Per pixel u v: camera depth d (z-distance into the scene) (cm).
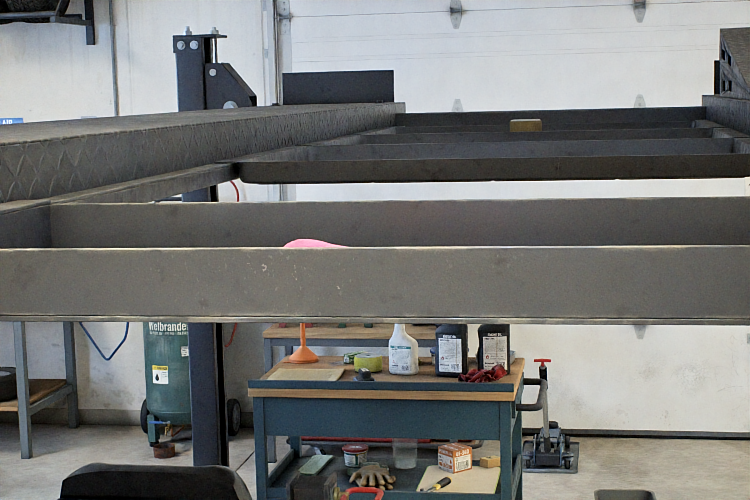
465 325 443.3
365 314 106.0
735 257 100.3
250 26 692.8
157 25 701.7
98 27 707.7
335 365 469.4
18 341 662.8
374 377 449.1
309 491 205.0
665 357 670.7
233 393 720.1
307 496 205.3
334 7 678.4
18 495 609.5
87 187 178.9
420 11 670.8
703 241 143.2
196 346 456.0
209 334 454.6
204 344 455.4
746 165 217.6
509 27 663.9
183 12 698.3
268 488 442.7
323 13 679.8
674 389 671.9
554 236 145.9
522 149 282.5
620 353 674.5
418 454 659.9
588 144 280.0
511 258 103.3
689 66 650.6
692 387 670.1
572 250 102.4
